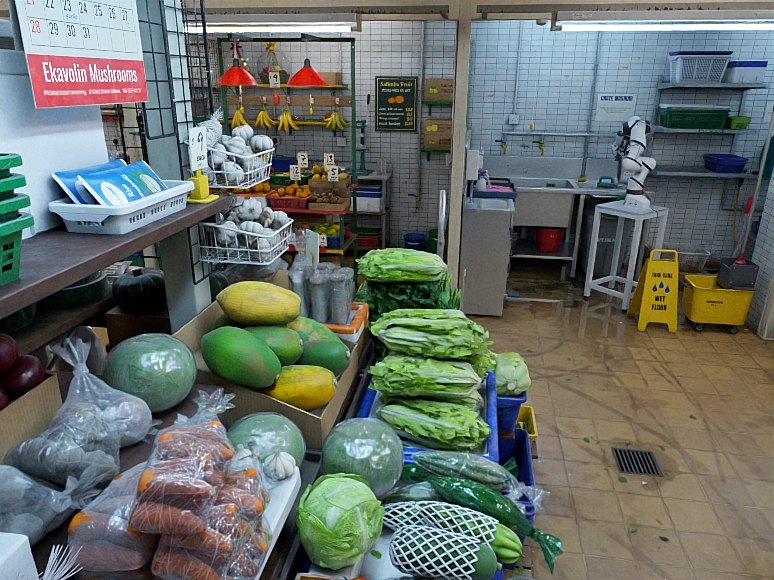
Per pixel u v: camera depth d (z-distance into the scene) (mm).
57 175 952
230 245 1372
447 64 5437
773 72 5034
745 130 4850
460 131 3991
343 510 916
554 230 5275
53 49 859
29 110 905
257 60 5705
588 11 3246
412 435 1337
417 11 3396
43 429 973
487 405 1492
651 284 4214
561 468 2744
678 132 5317
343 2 3833
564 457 2825
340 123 4555
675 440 2966
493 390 1561
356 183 4779
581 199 5070
